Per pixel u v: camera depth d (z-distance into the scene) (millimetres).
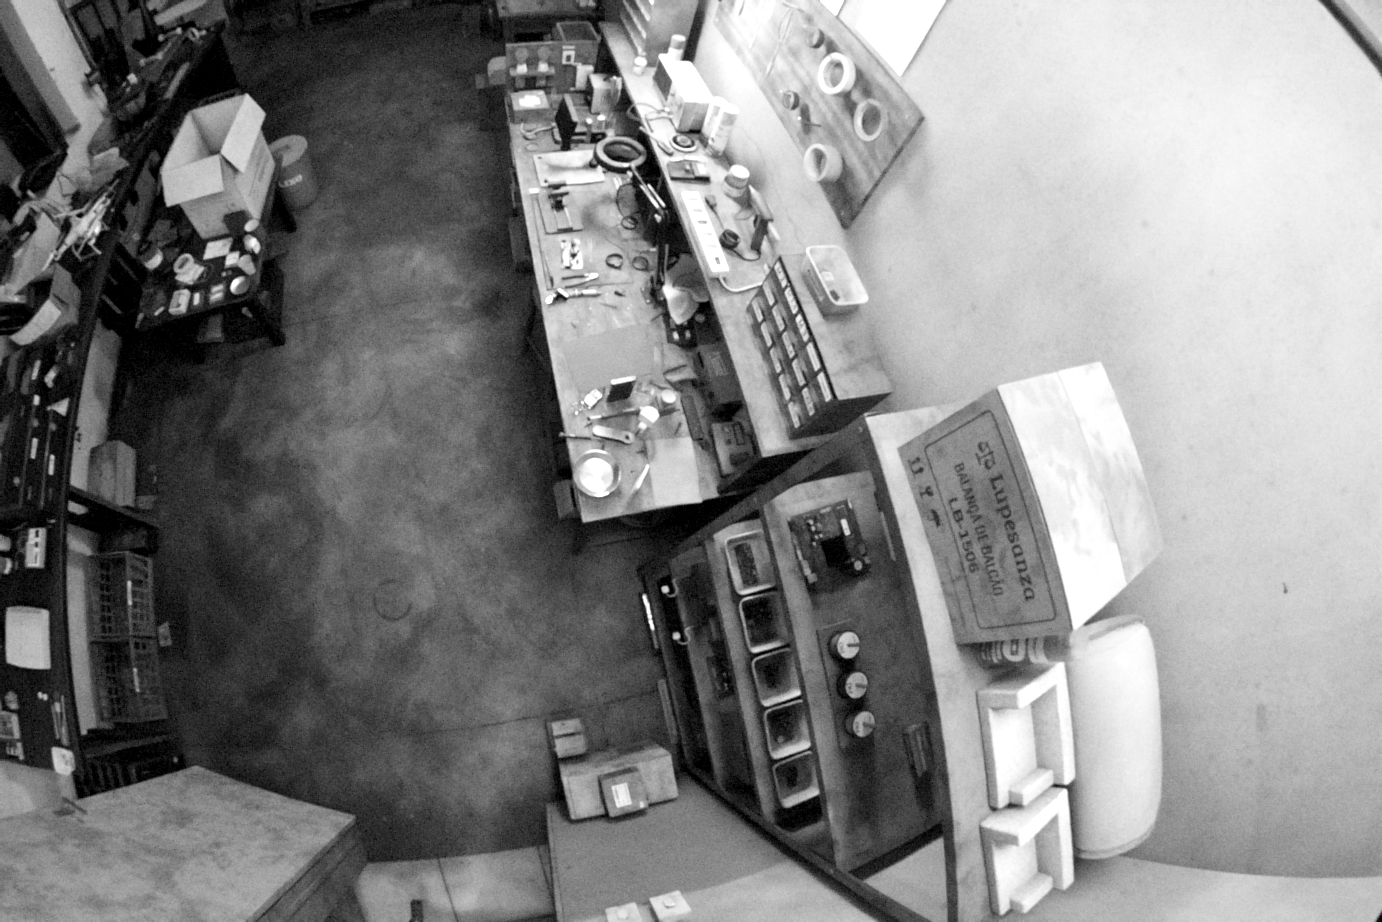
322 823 1696
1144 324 525
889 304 1148
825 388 1118
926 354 1059
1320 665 210
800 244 1461
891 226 1072
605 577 2395
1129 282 536
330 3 3438
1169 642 501
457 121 3211
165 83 2127
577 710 2192
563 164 2035
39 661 1124
